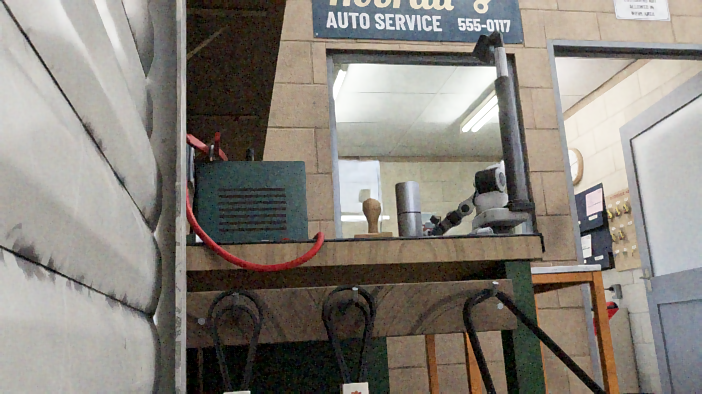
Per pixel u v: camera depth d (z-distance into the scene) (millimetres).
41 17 220
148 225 521
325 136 2697
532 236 977
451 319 914
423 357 2548
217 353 794
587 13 3082
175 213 524
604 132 4705
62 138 233
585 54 3100
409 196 1006
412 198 1006
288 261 902
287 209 1150
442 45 2904
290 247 908
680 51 3158
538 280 1603
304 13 2817
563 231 2787
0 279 178
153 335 501
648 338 4246
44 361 206
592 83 4671
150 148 490
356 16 2853
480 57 1890
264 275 978
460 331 912
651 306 3974
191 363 1922
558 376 2628
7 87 176
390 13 2887
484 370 822
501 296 854
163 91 597
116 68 347
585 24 3065
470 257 951
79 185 257
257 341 806
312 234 2588
